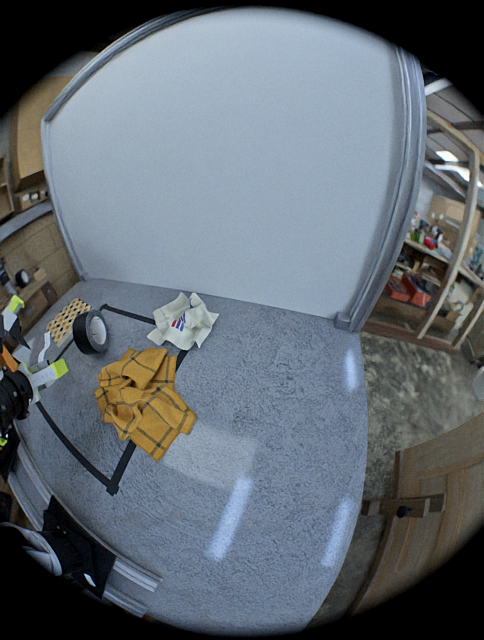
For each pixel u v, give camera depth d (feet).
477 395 2.141
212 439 0.908
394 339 4.431
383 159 0.585
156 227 1.467
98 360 1.256
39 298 2.001
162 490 0.645
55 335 1.349
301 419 0.989
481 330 2.764
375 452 2.327
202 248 1.521
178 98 0.547
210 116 0.678
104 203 1.345
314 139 0.676
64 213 1.514
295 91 0.432
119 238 1.662
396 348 4.177
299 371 1.244
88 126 0.597
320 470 0.740
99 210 1.420
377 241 1.003
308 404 1.059
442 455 0.987
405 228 0.754
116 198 1.288
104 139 0.773
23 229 1.576
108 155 0.920
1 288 1.380
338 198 0.915
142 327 1.553
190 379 1.198
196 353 1.361
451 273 2.572
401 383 3.354
